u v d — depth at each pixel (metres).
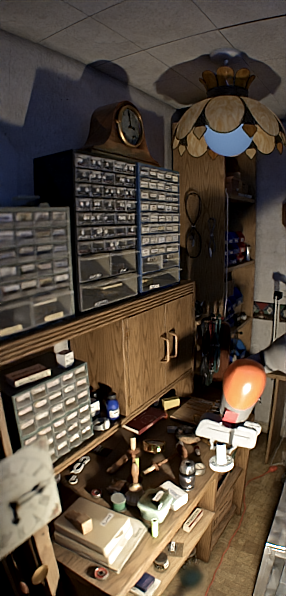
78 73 1.231
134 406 1.301
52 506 0.712
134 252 1.247
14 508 0.605
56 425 0.998
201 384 1.751
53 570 0.777
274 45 1.061
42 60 1.078
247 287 2.346
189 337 1.636
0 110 0.986
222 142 1.198
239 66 1.270
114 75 1.380
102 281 1.358
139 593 0.951
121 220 1.148
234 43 1.075
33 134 1.112
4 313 0.954
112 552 0.802
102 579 0.757
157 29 0.997
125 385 1.238
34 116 1.101
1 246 0.816
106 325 1.226
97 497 1.071
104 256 1.137
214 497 1.320
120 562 0.805
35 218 0.932
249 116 1.050
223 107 1.055
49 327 0.925
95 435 1.145
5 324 0.915
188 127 1.124
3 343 0.799
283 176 2.090
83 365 1.093
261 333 2.393
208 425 1.076
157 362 1.410
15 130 1.048
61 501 1.049
